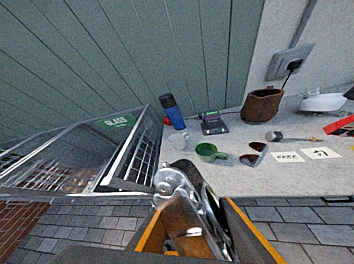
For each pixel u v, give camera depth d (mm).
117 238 846
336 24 349
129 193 456
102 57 434
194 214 60
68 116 727
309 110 396
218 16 341
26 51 422
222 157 362
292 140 362
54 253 891
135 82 525
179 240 59
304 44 386
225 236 62
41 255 907
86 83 530
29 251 959
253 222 703
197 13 334
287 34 369
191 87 542
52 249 919
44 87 546
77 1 318
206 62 450
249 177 310
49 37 386
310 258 545
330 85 523
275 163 320
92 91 564
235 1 314
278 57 402
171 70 478
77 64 459
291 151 334
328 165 279
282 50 407
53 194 516
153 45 404
